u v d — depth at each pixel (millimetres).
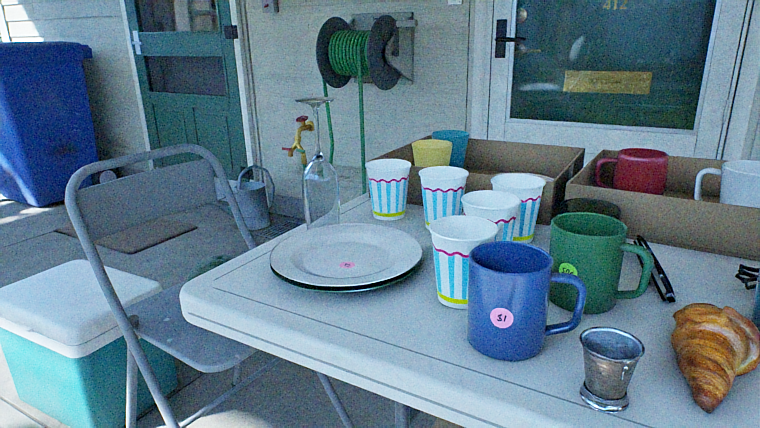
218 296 658
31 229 3026
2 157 3342
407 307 622
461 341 552
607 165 1051
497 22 2136
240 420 1503
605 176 1059
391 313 610
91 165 1142
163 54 3196
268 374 1700
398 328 579
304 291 666
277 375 1694
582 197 822
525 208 764
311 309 622
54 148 3362
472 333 533
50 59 3221
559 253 593
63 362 1374
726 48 1779
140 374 1512
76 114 3438
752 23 1740
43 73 3217
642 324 576
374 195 894
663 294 627
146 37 3238
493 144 1155
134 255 2637
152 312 1191
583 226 640
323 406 1550
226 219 3111
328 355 554
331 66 2359
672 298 611
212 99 3104
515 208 683
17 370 1543
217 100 3085
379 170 863
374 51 2168
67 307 1417
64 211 3321
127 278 1576
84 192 1132
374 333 570
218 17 2878
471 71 2300
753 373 493
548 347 539
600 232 632
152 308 1208
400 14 2357
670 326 571
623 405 448
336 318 602
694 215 744
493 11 2144
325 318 602
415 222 892
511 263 561
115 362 1432
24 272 2478
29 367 1493
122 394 1469
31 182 3293
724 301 619
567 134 2131
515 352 511
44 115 3271
